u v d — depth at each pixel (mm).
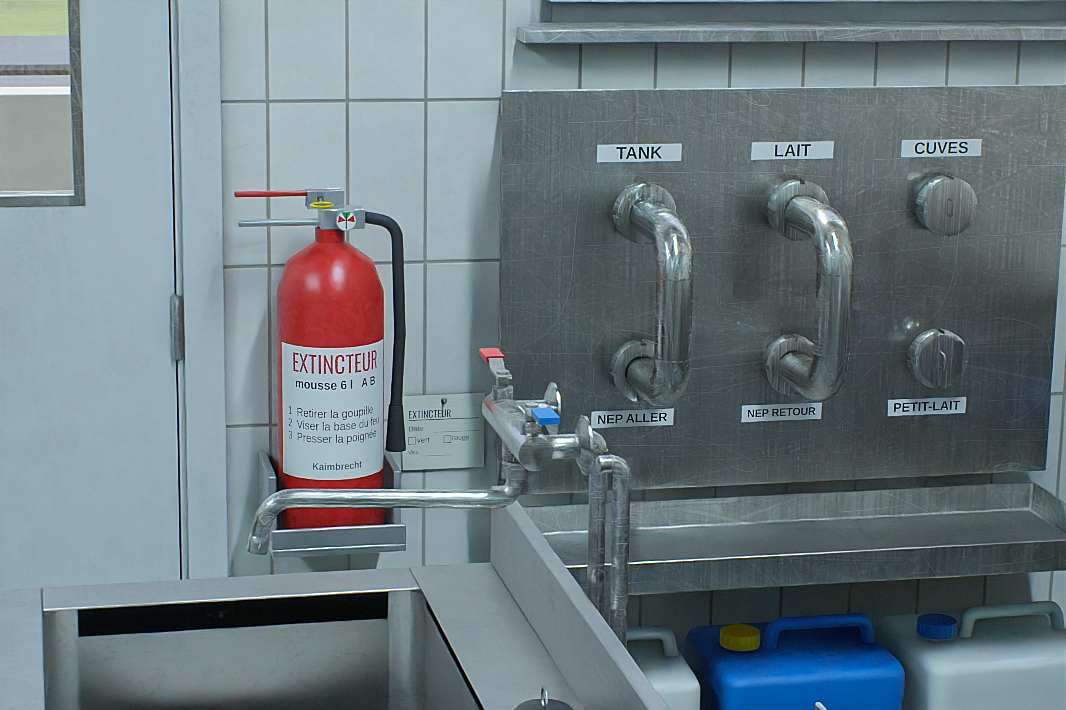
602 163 3429
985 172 3565
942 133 3535
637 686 2199
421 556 3655
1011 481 3850
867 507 3689
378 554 3639
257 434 3552
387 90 3477
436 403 3597
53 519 3515
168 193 3442
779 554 3351
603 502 2478
